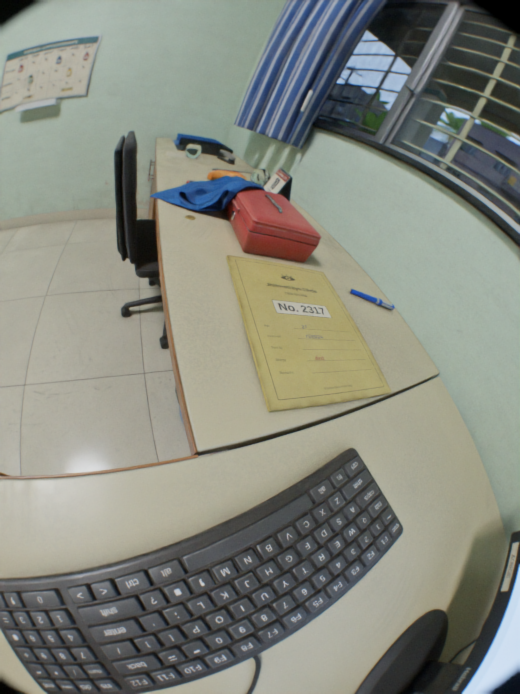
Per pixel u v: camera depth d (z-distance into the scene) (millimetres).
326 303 441
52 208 1364
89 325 1071
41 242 1285
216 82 1027
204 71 921
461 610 135
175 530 168
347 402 319
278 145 920
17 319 913
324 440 272
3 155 739
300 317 386
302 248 482
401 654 92
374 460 275
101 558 129
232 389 274
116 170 478
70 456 712
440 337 467
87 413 836
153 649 77
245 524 179
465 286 393
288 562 159
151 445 866
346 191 649
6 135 627
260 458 235
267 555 160
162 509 176
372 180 552
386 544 184
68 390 853
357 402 325
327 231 756
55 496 143
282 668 93
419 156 497
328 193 721
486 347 364
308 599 138
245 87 1104
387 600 157
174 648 84
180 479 198
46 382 827
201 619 110
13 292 982
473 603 140
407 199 474
